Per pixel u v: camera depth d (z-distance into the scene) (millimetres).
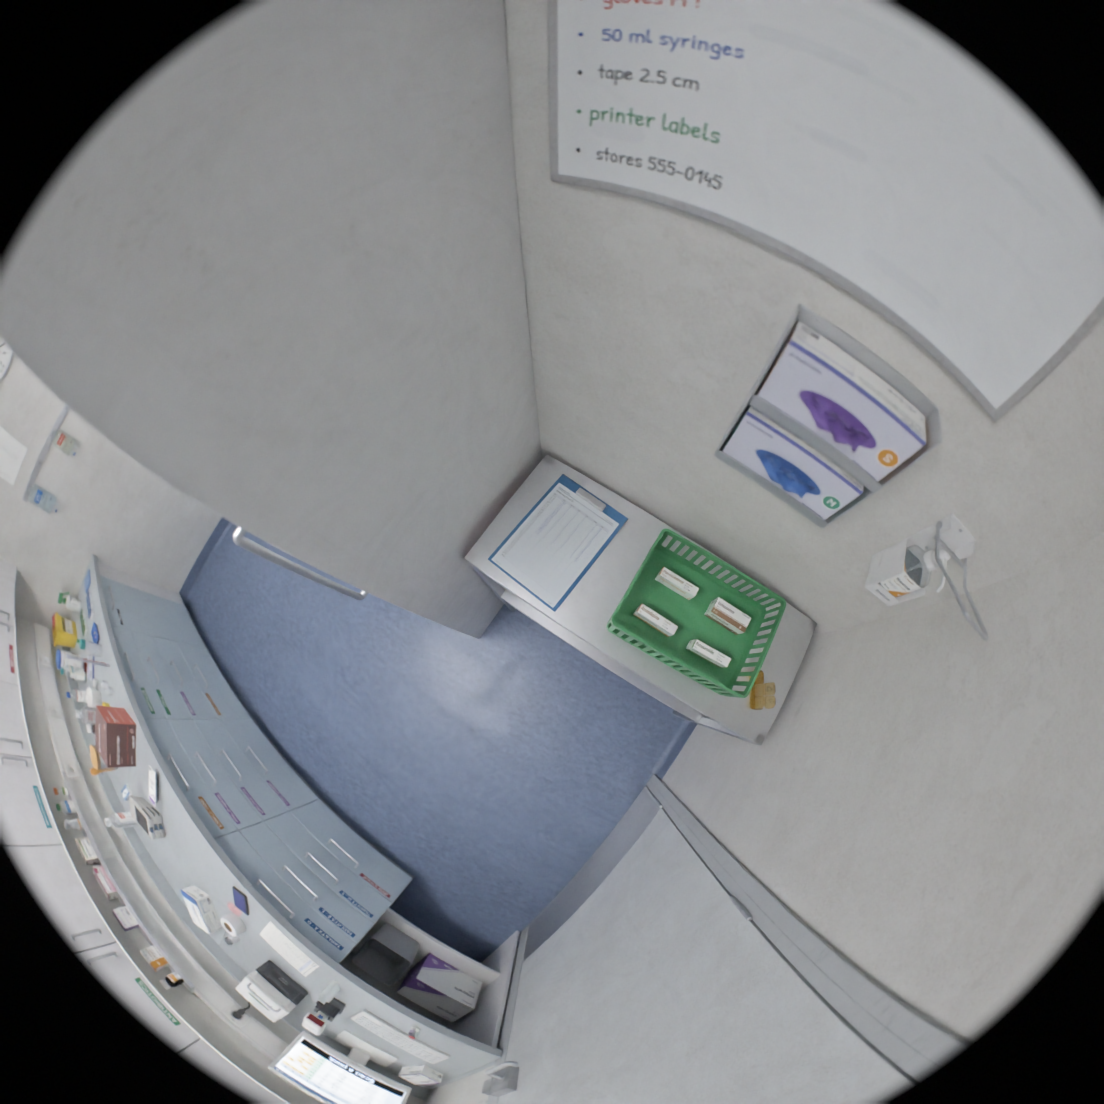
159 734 712
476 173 304
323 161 157
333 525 506
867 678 640
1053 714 141
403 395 492
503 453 894
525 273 533
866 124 87
